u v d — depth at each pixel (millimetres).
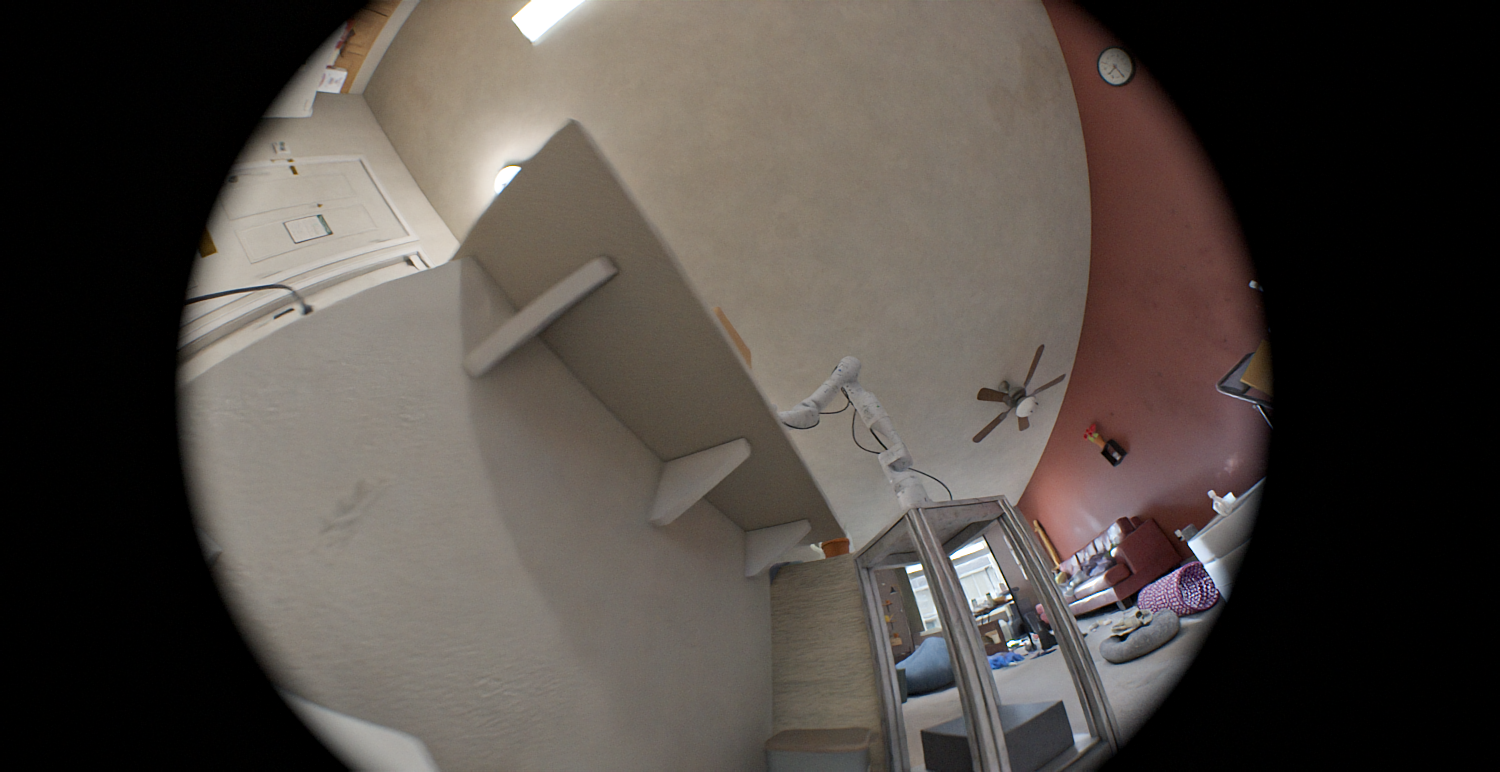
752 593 706
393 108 740
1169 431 803
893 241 1547
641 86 1028
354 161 693
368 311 185
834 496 3379
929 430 2588
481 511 253
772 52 877
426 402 237
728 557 690
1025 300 1618
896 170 1255
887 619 3606
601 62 900
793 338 2064
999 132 918
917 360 2094
